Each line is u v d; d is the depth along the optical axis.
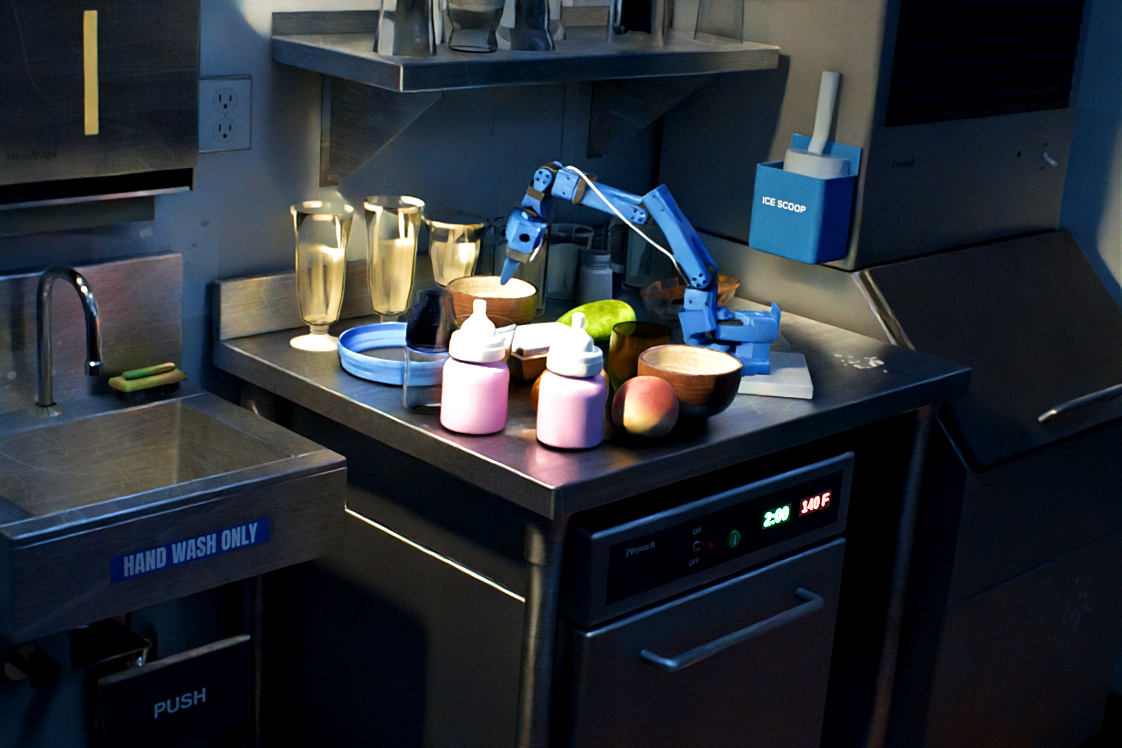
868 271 2.549
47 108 1.909
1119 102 2.973
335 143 2.331
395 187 2.449
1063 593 2.807
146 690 1.848
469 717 2.153
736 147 2.678
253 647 2.397
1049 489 2.671
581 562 1.957
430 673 2.196
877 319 2.541
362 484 2.233
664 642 2.079
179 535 1.864
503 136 2.571
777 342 2.464
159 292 2.177
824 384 2.284
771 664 2.261
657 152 2.825
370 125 2.271
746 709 2.247
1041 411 2.614
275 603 2.499
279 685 2.548
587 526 1.960
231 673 1.926
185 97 2.029
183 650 2.402
